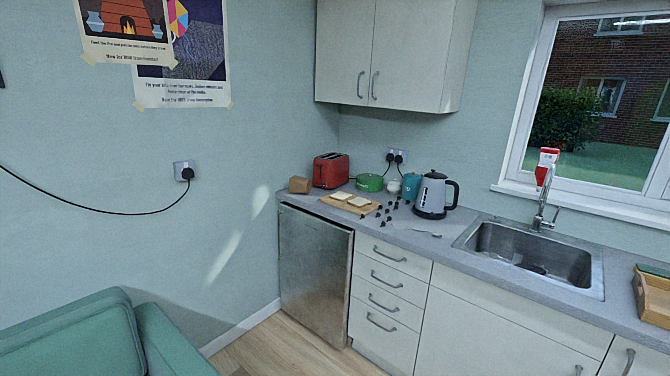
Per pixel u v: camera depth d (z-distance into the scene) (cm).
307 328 201.9
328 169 186.3
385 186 203.8
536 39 146.3
